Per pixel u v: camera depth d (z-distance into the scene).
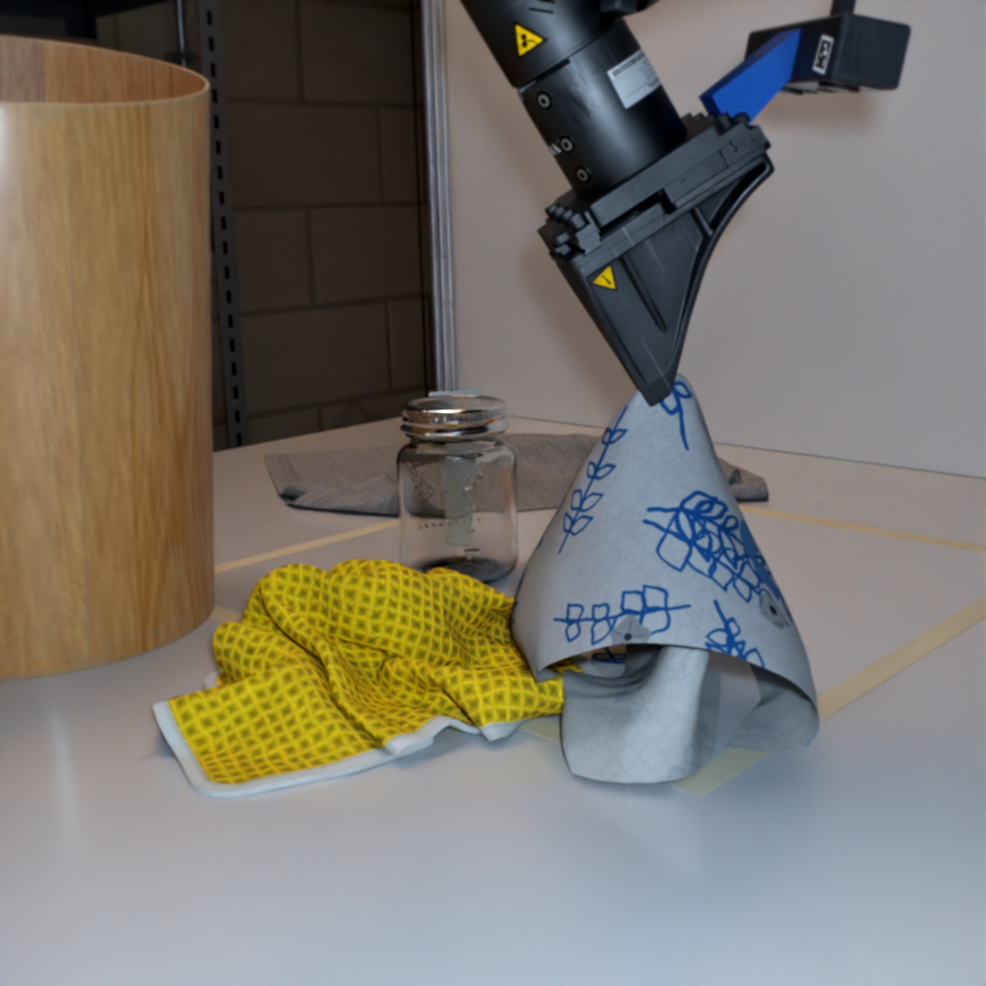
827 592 0.819
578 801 0.545
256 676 0.611
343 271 2.664
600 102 0.535
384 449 1.320
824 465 1.197
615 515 0.586
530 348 1.471
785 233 1.217
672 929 0.448
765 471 1.178
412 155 2.762
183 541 0.756
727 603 0.556
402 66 2.707
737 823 0.522
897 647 0.717
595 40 0.529
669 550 0.568
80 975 0.429
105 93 0.851
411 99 2.739
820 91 0.573
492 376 1.522
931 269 1.123
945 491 1.082
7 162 0.632
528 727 0.623
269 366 2.558
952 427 1.137
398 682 0.648
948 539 0.934
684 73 1.261
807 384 1.231
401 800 0.551
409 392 2.854
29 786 0.572
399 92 2.711
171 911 0.467
